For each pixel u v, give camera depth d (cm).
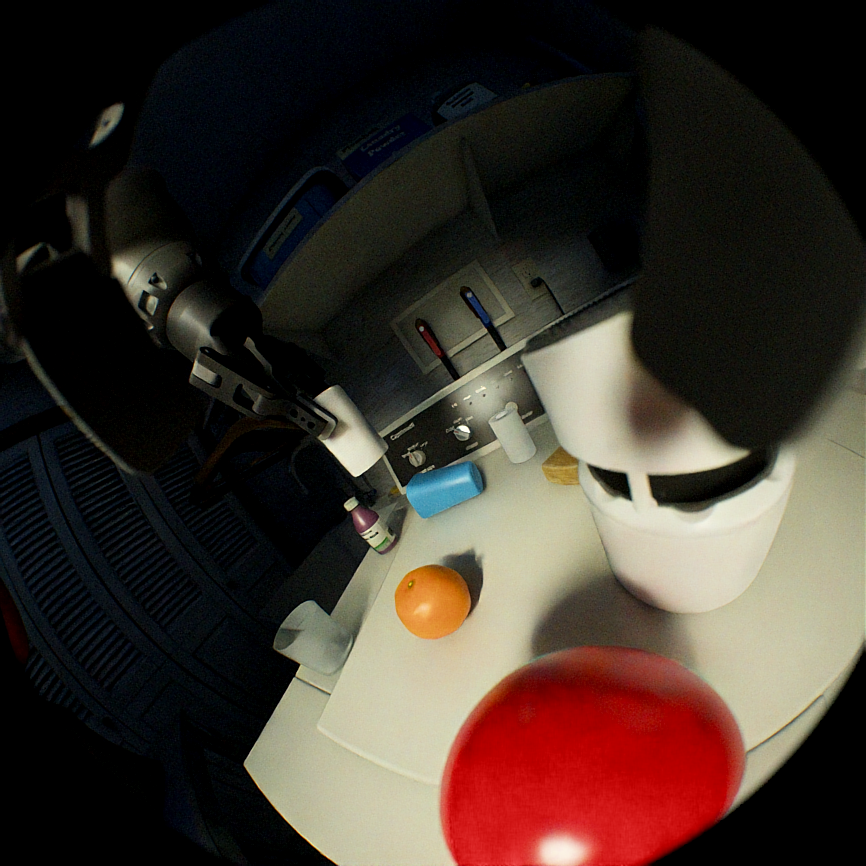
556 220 39.5
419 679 10.5
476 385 44.9
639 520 5.8
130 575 31.7
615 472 9.6
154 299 7.3
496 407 44.0
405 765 5.0
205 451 81.1
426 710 8.2
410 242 47.1
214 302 10.1
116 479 39.1
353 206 27.5
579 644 8.0
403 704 9.0
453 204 39.0
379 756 5.7
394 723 7.8
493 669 9.2
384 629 16.4
